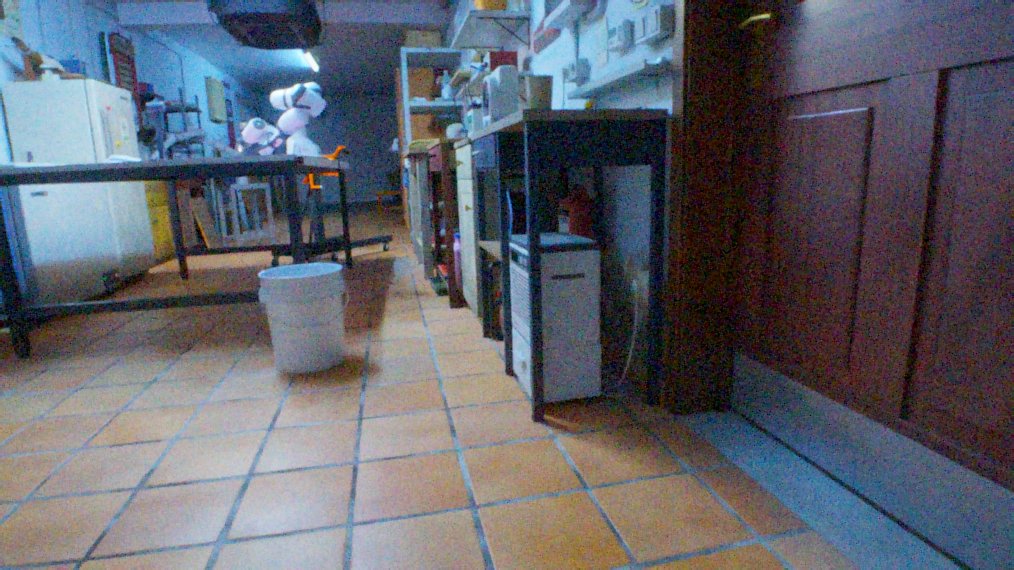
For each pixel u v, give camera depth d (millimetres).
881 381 1049
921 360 973
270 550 1040
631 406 1633
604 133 1450
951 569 907
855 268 1100
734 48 1358
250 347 2335
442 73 5828
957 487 901
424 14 5680
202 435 1530
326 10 5472
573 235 1714
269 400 1764
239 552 1035
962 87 856
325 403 1729
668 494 1183
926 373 964
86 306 2271
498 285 2404
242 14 3940
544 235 1740
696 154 1407
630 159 1480
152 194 4690
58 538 1074
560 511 1140
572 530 1077
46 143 3457
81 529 1105
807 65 1172
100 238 3435
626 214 1797
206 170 2250
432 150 3186
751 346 1450
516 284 1725
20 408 1735
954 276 892
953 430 918
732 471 1260
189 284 3843
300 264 2184
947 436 930
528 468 1312
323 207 11552
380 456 1391
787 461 1289
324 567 991
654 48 1520
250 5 3905
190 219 5407
